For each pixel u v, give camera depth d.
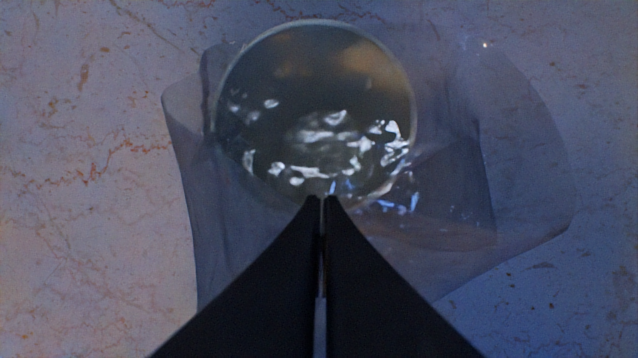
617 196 0.285
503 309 0.282
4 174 0.317
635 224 0.282
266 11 0.316
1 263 0.309
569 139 0.291
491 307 0.283
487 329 0.281
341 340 0.079
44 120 0.319
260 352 0.074
